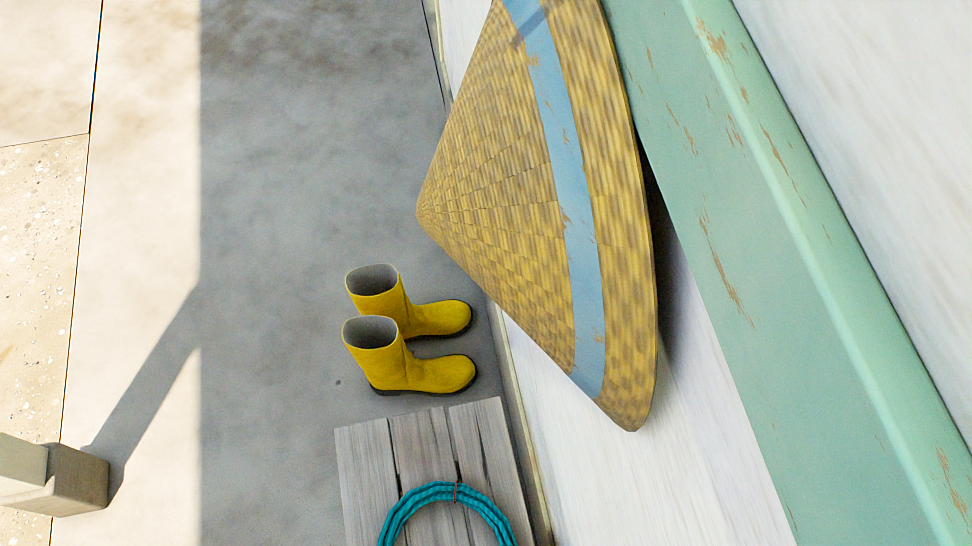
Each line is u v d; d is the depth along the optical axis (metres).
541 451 1.252
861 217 0.211
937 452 0.182
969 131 0.164
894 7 0.181
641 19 0.311
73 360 1.848
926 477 0.179
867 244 0.210
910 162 0.186
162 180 2.124
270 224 2.041
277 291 1.935
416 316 1.757
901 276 0.198
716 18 0.259
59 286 1.955
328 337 1.866
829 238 0.213
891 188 0.195
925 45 0.173
